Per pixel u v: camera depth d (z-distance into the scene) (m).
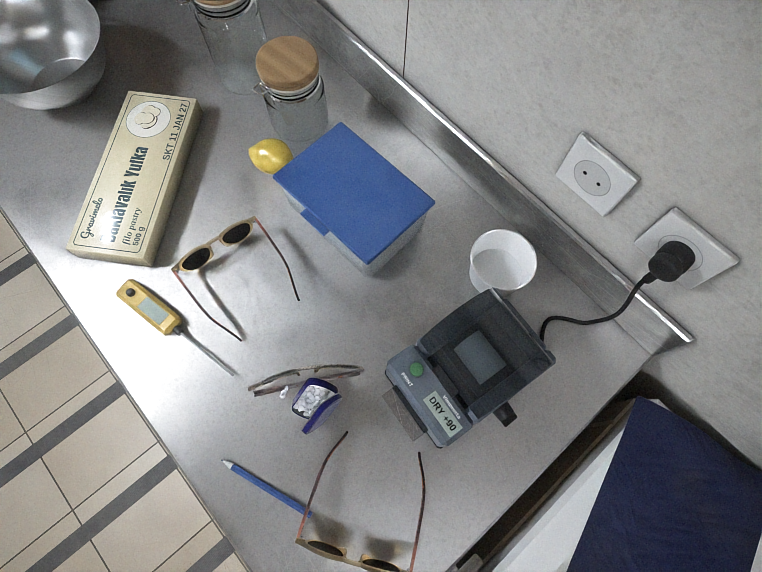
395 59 0.759
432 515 0.630
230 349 0.703
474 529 0.625
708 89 0.416
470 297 0.736
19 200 0.784
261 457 0.652
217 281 0.740
